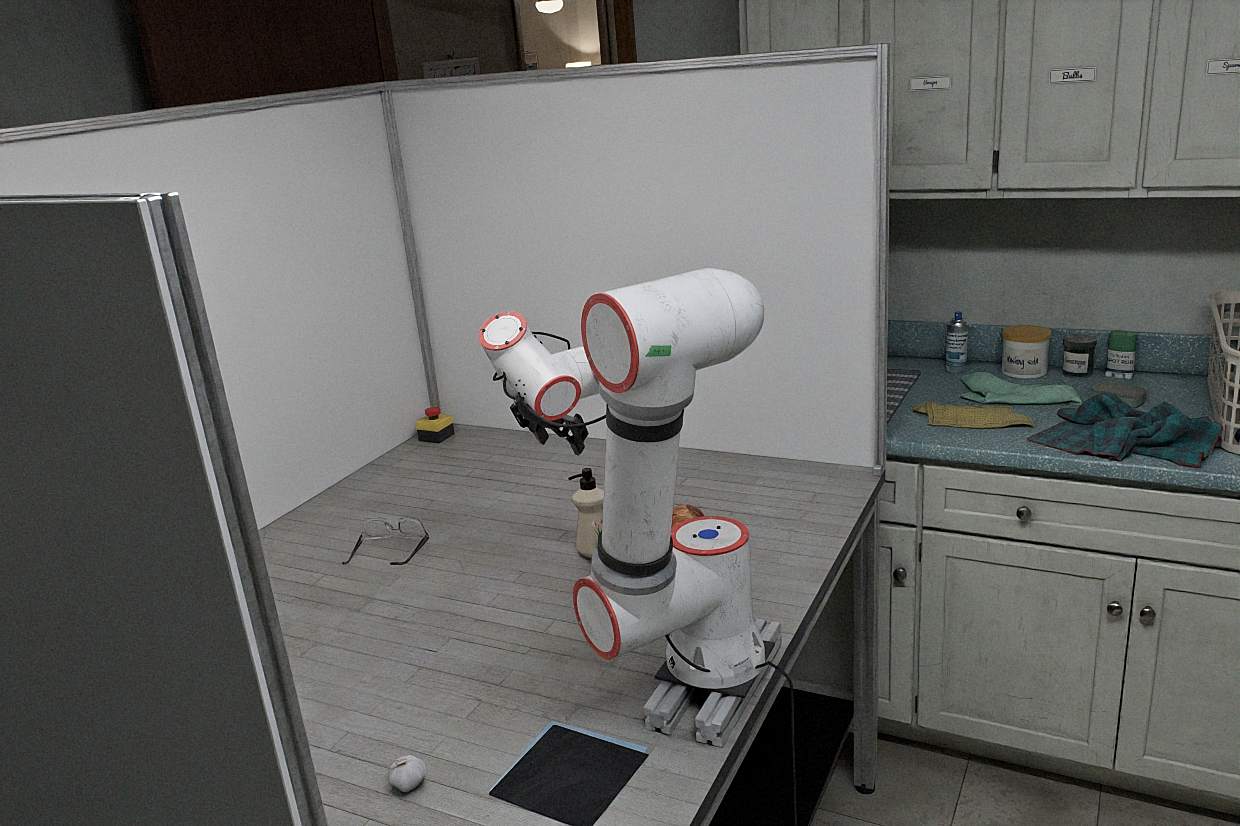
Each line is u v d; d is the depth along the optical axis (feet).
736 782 7.320
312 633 5.839
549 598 5.983
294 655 5.637
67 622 2.154
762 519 6.704
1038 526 7.210
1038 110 7.141
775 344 7.313
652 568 4.304
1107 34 6.789
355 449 8.058
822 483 7.144
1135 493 6.821
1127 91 6.840
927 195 7.742
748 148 6.885
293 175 7.211
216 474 1.794
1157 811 7.741
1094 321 8.439
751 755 7.576
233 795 2.110
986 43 7.127
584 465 7.804
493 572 6.336
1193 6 6.526
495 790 4.466
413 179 8.188
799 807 7.035
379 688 5.274
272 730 1.971
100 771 2.326
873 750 7.997
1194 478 6.554
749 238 7.112
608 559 4.319
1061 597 7.327
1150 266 8.101
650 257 7.504
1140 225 8.030
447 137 7.905
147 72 8.303
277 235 7.124
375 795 4.512
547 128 7.497
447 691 5.199
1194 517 6.709
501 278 8.156
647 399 3.807
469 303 8.386
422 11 12.052
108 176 5.908
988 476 7.248
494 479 7.698
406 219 8.283
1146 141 6.907
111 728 2.233
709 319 3.774
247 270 6.907
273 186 7.052
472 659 5.452
